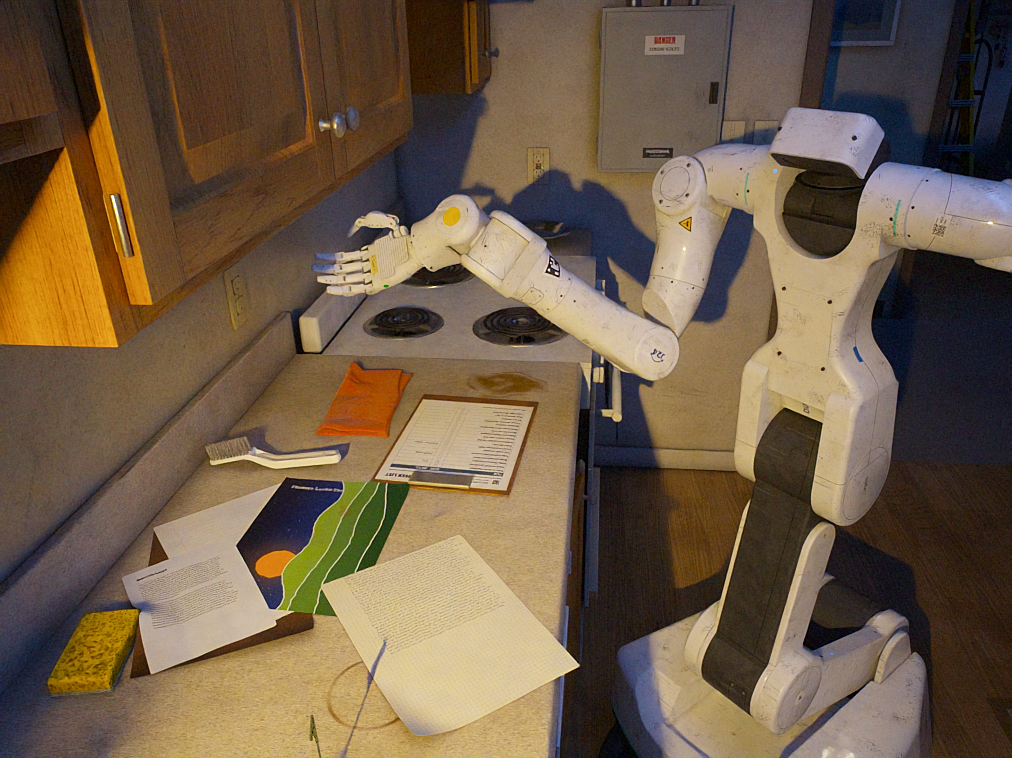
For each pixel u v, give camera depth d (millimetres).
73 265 585
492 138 2509
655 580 2396
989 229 901
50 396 978
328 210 1953
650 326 1226
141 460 1146
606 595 2341
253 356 1508
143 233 606
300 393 1554
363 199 2237
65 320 606
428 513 1183
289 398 1535
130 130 585
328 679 897
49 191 560
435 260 1184
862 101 3810
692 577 2405
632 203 2548
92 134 565
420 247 1167
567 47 2365
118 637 930
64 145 543
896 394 1188
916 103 3787
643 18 2212
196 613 995
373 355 1713
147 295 618
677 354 1250
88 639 928
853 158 961
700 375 2788
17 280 595
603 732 1906
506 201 2593
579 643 1954
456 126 2505
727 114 2396
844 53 3728
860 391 1125
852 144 961
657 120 2327
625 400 2866
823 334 1123
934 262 5115
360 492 1235
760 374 1234
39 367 957
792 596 1299
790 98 2356
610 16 2219
